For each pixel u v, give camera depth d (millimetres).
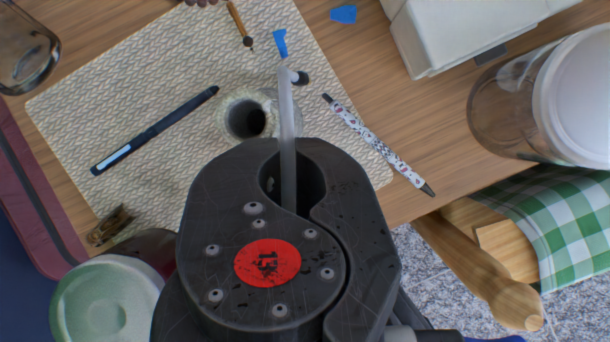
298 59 346
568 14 343
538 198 327
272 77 348
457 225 419
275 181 170
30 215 583
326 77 347
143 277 271
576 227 316
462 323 1143
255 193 130
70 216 368
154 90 351
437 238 379
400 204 362
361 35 347
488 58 288
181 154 356
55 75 355
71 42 352
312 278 98
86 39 351
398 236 1119
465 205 417
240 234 112
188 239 110
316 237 111
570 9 343
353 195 130
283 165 195
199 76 349
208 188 132
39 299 583
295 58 346
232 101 210
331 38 348
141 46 347
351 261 103
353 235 112
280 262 102
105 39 351
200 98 341
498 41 282
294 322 87
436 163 358
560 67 222
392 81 351
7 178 578
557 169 382
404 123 354
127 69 349
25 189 578
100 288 273
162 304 104
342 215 121
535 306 251
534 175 391
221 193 130
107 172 359
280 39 331
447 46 275
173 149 356
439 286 1132
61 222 582
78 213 367
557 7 275
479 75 349
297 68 347
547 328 1140
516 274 331
